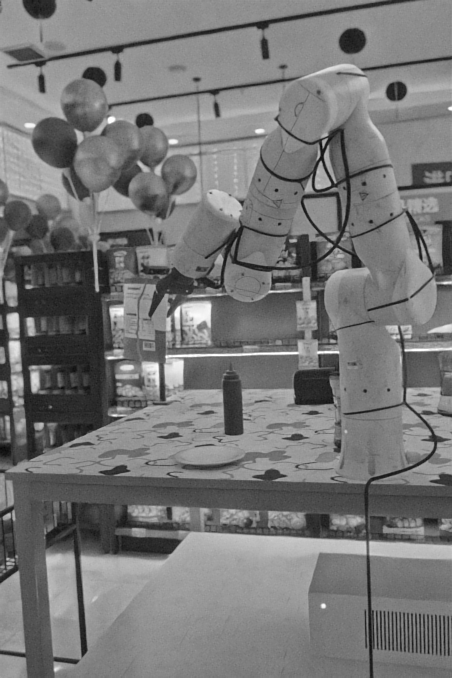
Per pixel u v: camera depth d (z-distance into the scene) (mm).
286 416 1925
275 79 7056
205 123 8288
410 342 2567
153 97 7469
